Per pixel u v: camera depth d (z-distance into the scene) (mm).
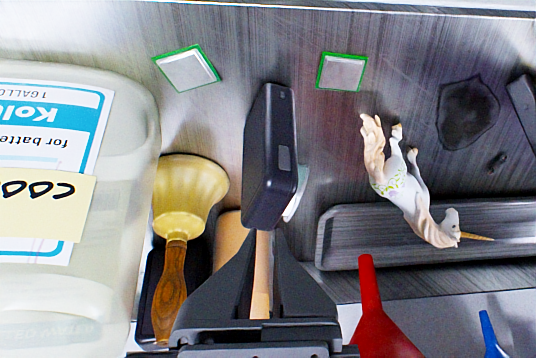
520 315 650
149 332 507
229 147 473
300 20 384
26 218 291
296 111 453
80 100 356
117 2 349
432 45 422
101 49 375
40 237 287
